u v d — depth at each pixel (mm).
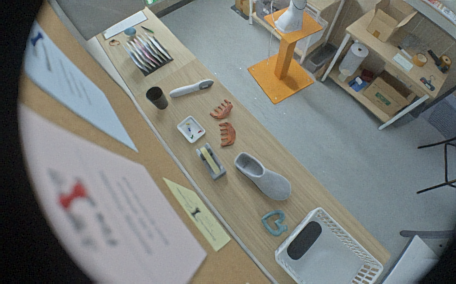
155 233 168
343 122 2020
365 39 1525
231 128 899
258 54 2366
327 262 692
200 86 969
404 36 1573
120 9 710
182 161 843
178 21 2568
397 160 1861
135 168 246
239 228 741
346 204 1678
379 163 1845
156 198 237
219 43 2419
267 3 2624
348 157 1863
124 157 243
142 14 1357
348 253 706
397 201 1692
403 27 1612
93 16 655
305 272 677
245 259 438
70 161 126
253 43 2439
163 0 2447
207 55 2332
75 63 309
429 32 1466
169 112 939
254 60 2324
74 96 212
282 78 2209
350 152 1885
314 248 714
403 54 1479
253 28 2551
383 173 1803
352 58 1886
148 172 292
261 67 2267
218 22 2579
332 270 680
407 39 1559
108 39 1254
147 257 129
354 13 1891
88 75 346
